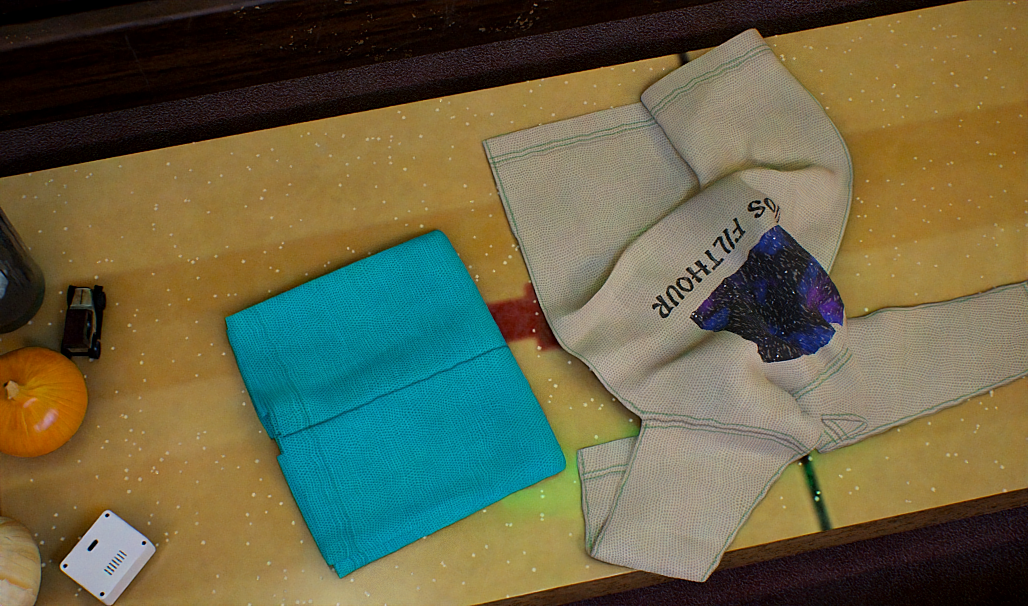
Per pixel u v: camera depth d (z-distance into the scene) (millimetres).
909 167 1176
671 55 1216
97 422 1093
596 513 1063
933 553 1126
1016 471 1078
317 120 1192
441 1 1231
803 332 1080
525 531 1061
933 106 1197
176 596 1043
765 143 1174
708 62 1204
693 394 1070
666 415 1078
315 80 1288
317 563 1052
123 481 1075
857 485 1074
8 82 1207
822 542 1097
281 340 1108
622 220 1152
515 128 1189
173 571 1050
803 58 1215
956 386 1100
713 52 1207
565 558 1053
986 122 1191
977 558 1124
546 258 1140
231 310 1128
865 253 1146
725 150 1172
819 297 1103
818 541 1090
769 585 1116
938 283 1136
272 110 1276
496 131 1188
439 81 1287
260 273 1140
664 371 1081
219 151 1181
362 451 1074
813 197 1149
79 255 1146
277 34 1225
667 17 1313
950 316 1121
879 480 1076
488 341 1099
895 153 1180
